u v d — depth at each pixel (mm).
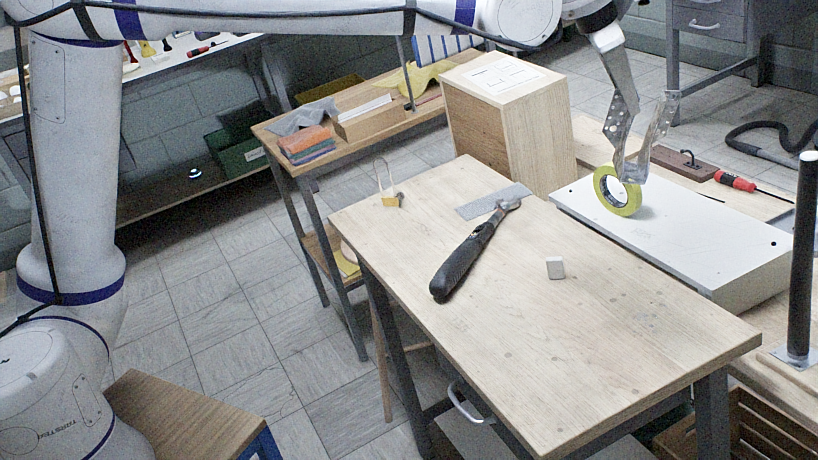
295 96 4206
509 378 1245
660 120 1248
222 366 2917
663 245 1504
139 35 902
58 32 889
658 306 1310
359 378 2665
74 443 1120
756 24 3070
